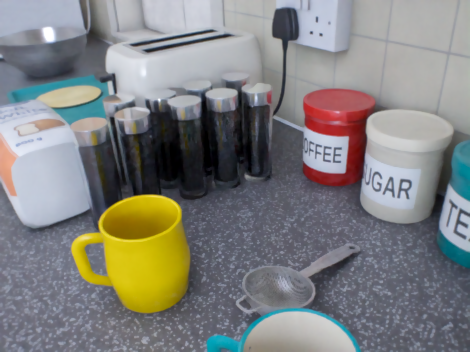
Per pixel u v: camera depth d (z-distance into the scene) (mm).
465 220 470
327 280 485
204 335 424
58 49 1206
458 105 567
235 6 911
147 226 491
